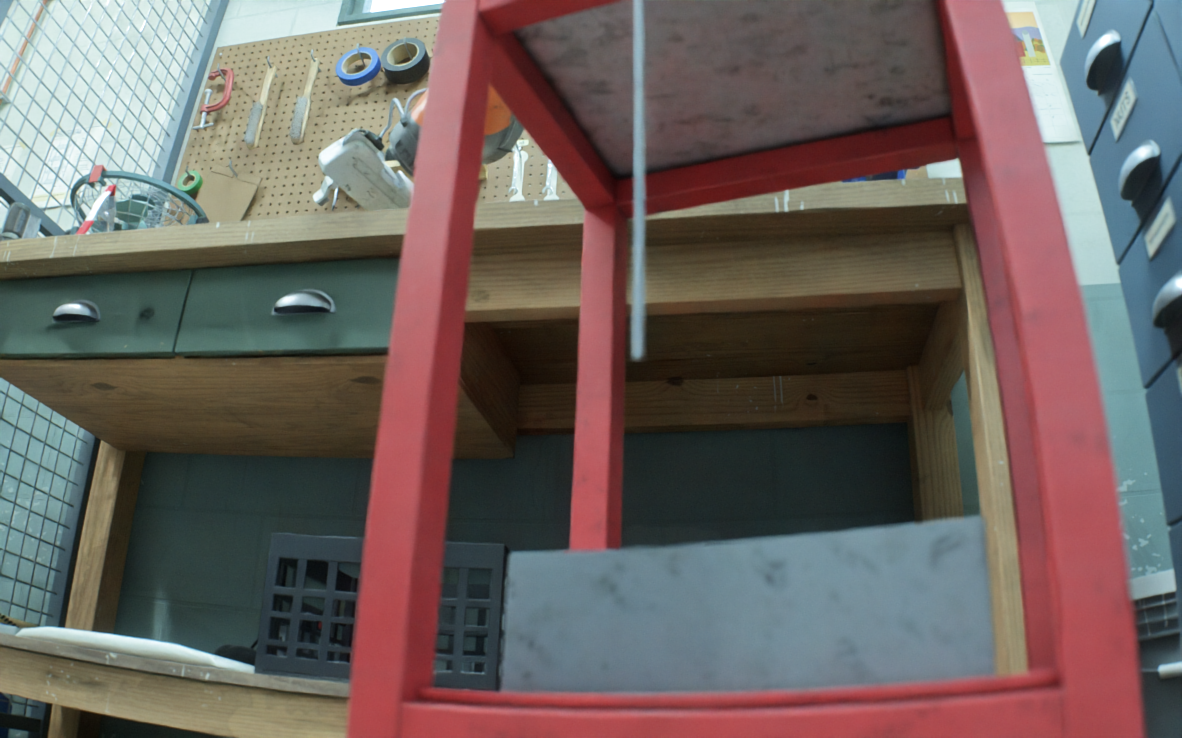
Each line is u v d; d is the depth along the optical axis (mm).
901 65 909
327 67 2414
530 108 950
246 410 1558
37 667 1187
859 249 1265
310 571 1361
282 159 2290
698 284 1288
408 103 1436
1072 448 463
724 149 1055
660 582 599
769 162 1039
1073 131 1925
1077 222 1831
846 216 1238
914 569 535
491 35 850
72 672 1175
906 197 1213
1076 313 494
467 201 757
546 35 908
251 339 1368
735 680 549
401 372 675
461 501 1811
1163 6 834
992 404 1107
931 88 936
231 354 1378
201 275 1444
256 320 1383
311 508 1860
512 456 1684
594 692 581
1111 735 388
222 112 2416
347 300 1368
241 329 1380
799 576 563
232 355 1403
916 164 992
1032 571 732
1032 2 2119
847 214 1234
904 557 541
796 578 564
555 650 605
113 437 1776
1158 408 909
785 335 1570
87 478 1948
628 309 1308
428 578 614
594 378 1003
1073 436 465
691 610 582
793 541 576
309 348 1342
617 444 980
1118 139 996
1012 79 578
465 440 1618
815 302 1264
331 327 1351
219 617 1779
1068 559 438
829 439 1730
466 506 1804
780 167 1030
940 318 1438
